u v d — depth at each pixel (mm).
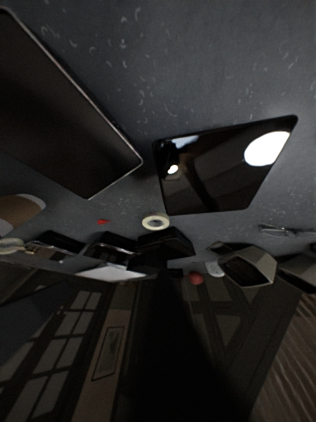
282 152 132
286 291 1782
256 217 221
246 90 96
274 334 1544
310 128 114
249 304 1889
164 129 119
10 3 71
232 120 111
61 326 1916
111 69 90
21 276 1632
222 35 77
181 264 456
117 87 97
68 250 288
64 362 1744
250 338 1619
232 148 92
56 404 1507
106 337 2195
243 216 220
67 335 1902
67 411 1482
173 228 245
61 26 77
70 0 70
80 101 81
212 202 137
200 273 500
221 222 237
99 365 1925
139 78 93
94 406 1670
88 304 2358
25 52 66
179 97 100
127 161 113
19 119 90
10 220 153
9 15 59
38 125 93
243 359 1520
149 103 104
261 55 83
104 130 94
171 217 229
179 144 91
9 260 442
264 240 288
